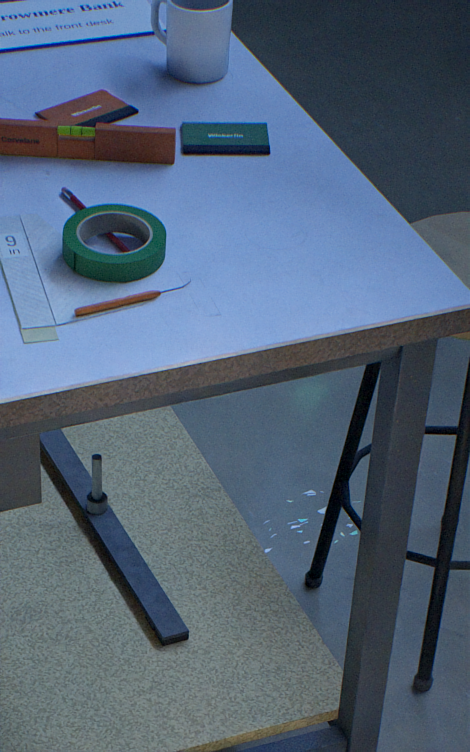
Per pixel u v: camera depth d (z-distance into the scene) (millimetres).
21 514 2739
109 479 2802
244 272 1966
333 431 3263
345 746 2443
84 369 1833
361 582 2259
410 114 4126
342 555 3017
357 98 4179
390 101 4170
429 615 2708
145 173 2118
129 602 2599
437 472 3179
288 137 2184
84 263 1940
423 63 4309
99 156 2135
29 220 2036
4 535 2704
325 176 2117
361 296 1934
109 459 2838
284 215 2053
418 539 3048
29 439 1976
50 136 2124
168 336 1877
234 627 2563
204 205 2067
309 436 3251
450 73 4273
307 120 2215
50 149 2135
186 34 2236
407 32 4428
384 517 2160
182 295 1933
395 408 2047
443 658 2841
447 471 3182
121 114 2210
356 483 3155
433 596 2686
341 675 2495
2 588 2618
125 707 2447
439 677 2810
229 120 2213
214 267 1973
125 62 2322
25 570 2647
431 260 1987
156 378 1848
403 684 2798
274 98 2255
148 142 2117
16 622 2567
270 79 2292
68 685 2477
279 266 1976
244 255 1991
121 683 2480
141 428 2897
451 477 2564
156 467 2825
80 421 1909
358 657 2329
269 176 2116
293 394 3343
